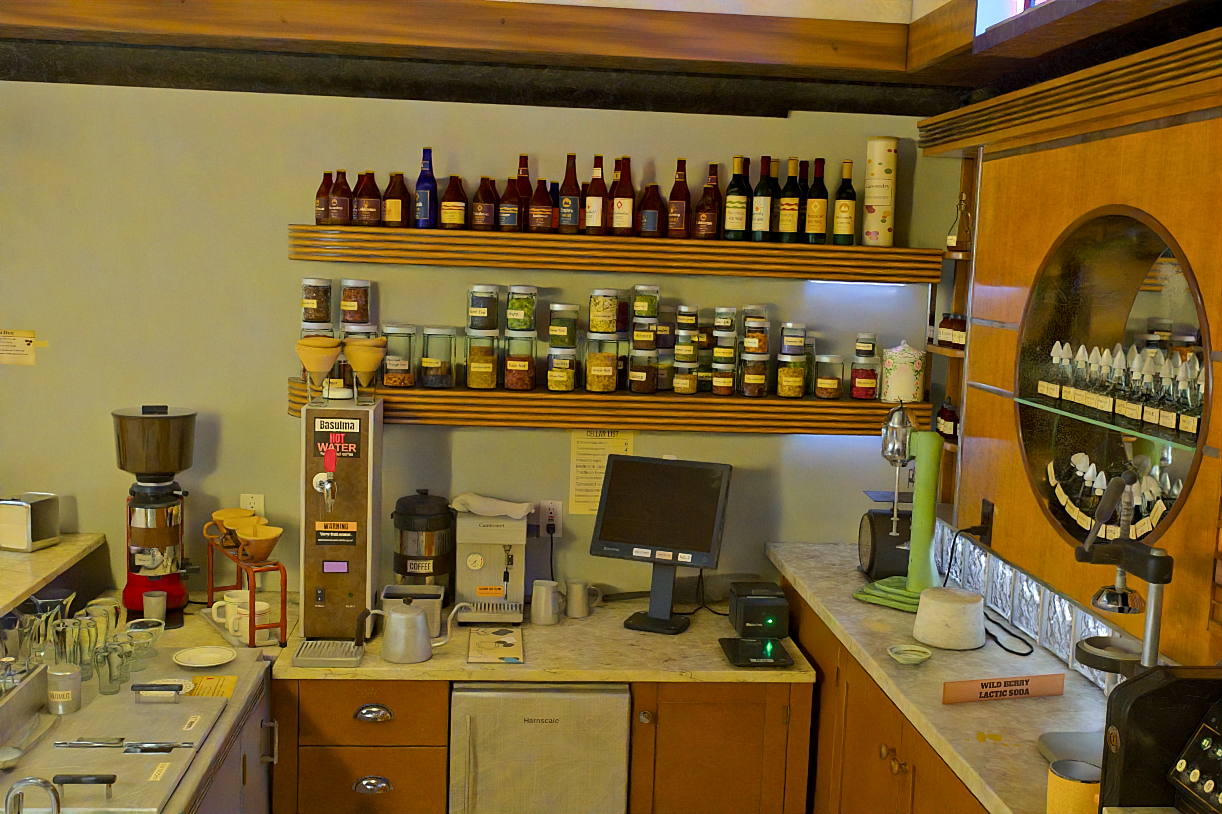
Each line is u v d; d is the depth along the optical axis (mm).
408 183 3753
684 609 3825
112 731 2611
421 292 3794
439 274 3792
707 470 3594
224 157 3698
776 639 3495
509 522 3586
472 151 3758
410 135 3737
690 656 3375
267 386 3788
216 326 3754
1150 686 1776
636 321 3675
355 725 3228
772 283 3883
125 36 3374
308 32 3275
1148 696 1766
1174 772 1766
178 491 3577
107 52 3520
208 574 3612
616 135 3789
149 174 3686
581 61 3511
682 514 3566
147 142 3675
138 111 3663
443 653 3322
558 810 3266
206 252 3726
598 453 3897
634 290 3849
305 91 3676
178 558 3479
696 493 3578
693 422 3659
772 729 3326
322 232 3543
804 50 3391
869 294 3913
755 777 3346
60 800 2283
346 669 3178
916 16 3373
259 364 3778
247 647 3302
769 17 3373
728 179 3833
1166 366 2502
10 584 3202
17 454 3748
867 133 3853
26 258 3684
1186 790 1726
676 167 3815
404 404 3583
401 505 3683
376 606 3524
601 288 3839
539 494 3898
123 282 3716
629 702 3250
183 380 3764
